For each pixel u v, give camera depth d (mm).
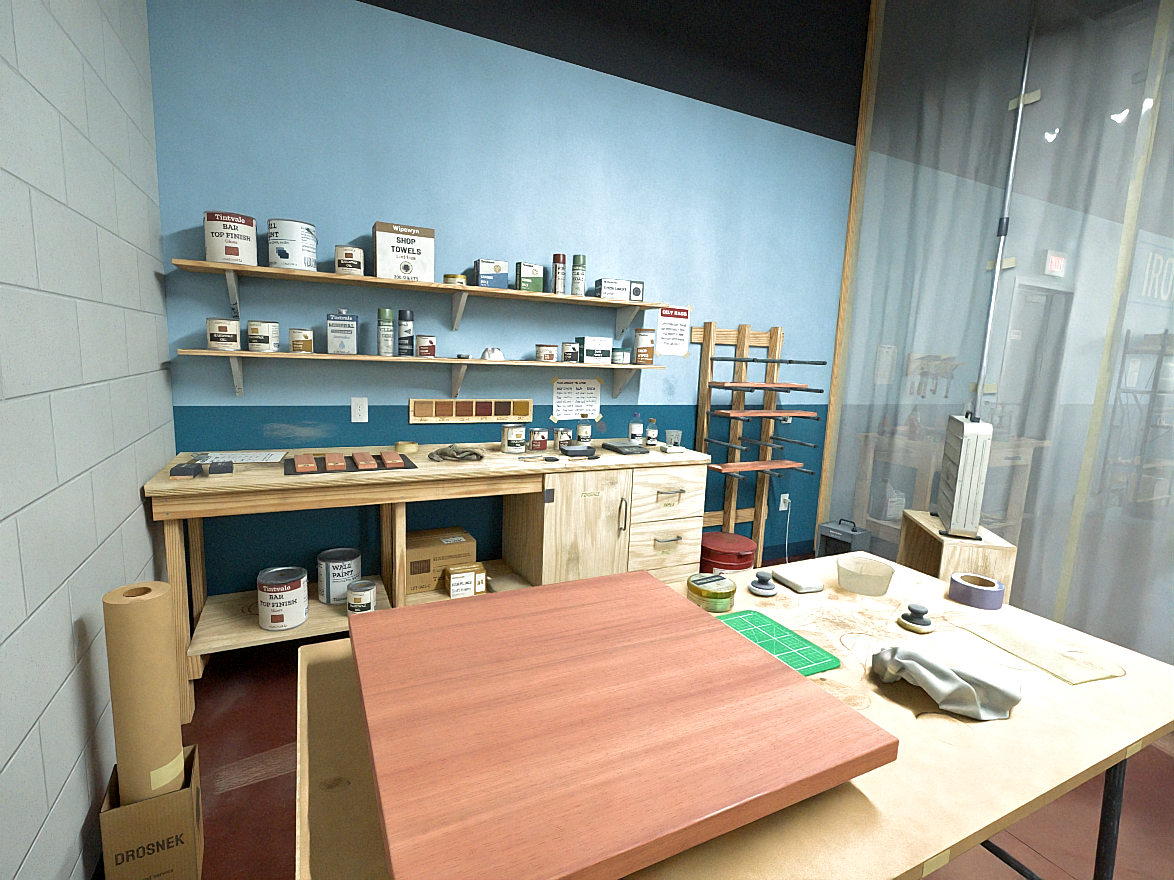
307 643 2555
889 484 4112
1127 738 857
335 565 2331
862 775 757
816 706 768
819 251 3670
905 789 735
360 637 900
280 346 2407
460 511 2867
